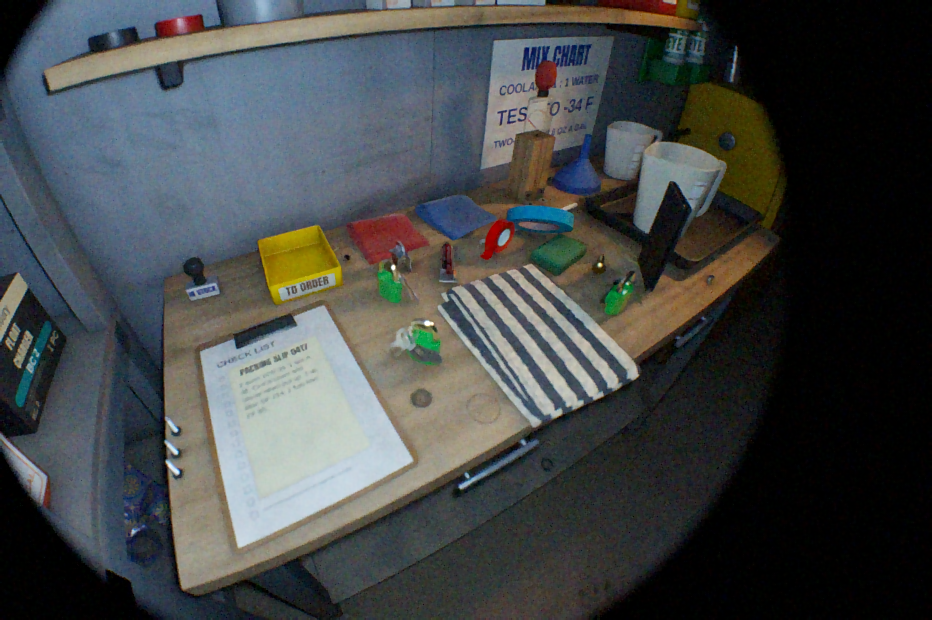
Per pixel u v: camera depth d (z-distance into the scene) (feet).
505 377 1.598
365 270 2.314
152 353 2.649
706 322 2.145
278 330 1.909
